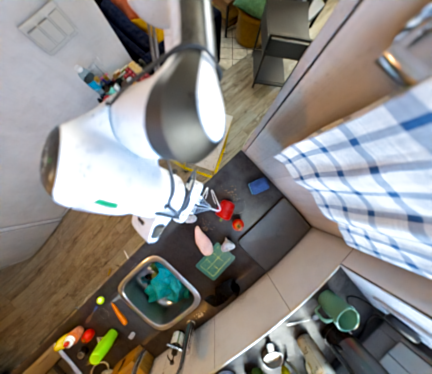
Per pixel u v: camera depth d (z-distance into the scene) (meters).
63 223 1.613
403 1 0.101
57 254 1.608
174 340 0.615
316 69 0.175
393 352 0.369
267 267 0.688
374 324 0.420
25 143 0.779
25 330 1.594
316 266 0.496
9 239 1.173
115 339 0.686
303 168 0.319
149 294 0.789
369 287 0.333
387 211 0.194
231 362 0.419
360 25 0.116
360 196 0.224
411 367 0.348
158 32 0.966
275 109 0.315
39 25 0.541
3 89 0.595
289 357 0.418
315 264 0.507
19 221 1.136
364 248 0.317
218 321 0.635
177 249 0.693
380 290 0.289
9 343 1.593
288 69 1.636
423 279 0.258
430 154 0.110
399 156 0.129
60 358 0.673
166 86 0.093
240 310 0.601
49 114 0.772
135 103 0.112
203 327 0.666
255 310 0.542
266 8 1.010
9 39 0.535
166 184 0.197
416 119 0.103
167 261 0.692
